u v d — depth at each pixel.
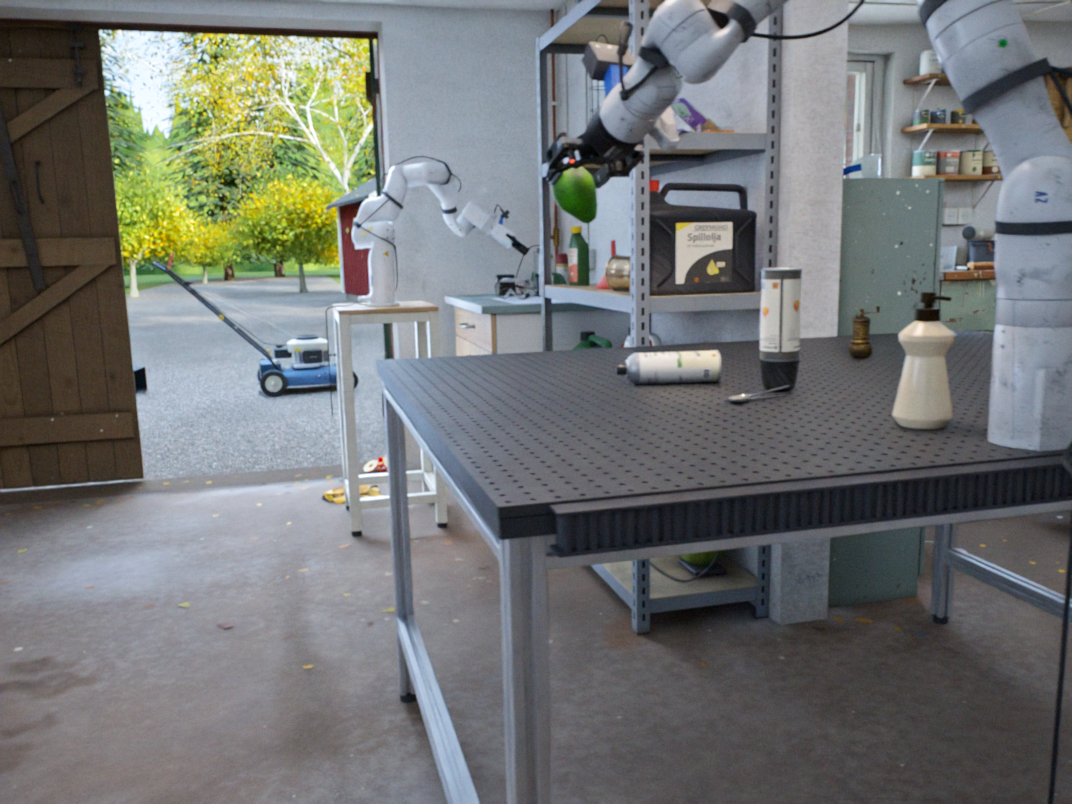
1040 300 1.039
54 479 4.292
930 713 2.085
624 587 2.627
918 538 2.736
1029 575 2.920
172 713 2.162
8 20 3.916
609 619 2.649
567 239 4.328
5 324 4.110
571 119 4.143
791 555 2.557
